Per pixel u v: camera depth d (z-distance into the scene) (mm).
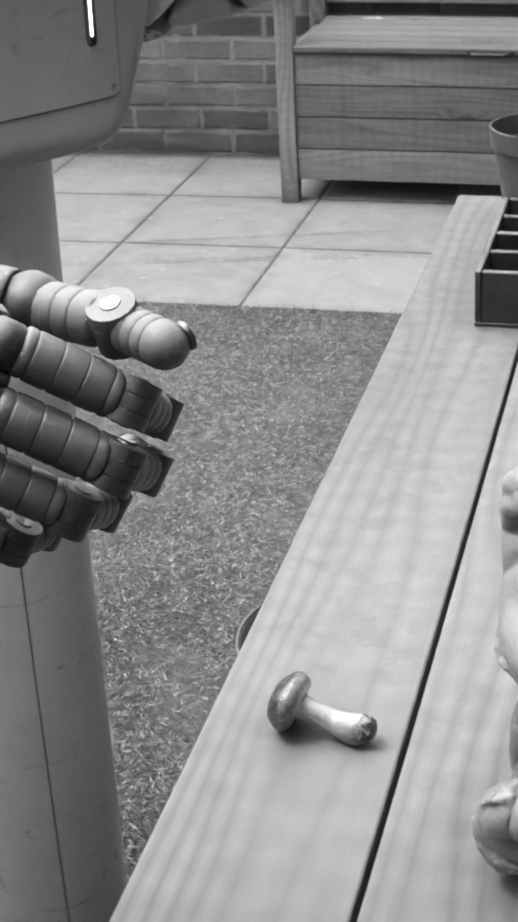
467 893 740
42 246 1290
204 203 4700
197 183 4895
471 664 913
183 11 1584
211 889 750
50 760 1465
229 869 762
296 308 3878
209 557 2795
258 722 871
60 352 510
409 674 907
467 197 1728
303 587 999
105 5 1198
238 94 5076
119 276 4147
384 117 4496
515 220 1498
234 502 2978
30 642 1408
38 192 1273
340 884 749
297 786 819
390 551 1035
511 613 735
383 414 1227
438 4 4805
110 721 2362
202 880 756
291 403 3373
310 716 848
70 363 510
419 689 897
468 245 1581
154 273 4155
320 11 4837
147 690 2432
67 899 1535
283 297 3951
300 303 3908
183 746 2299
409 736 872
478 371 1295
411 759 835
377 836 788
